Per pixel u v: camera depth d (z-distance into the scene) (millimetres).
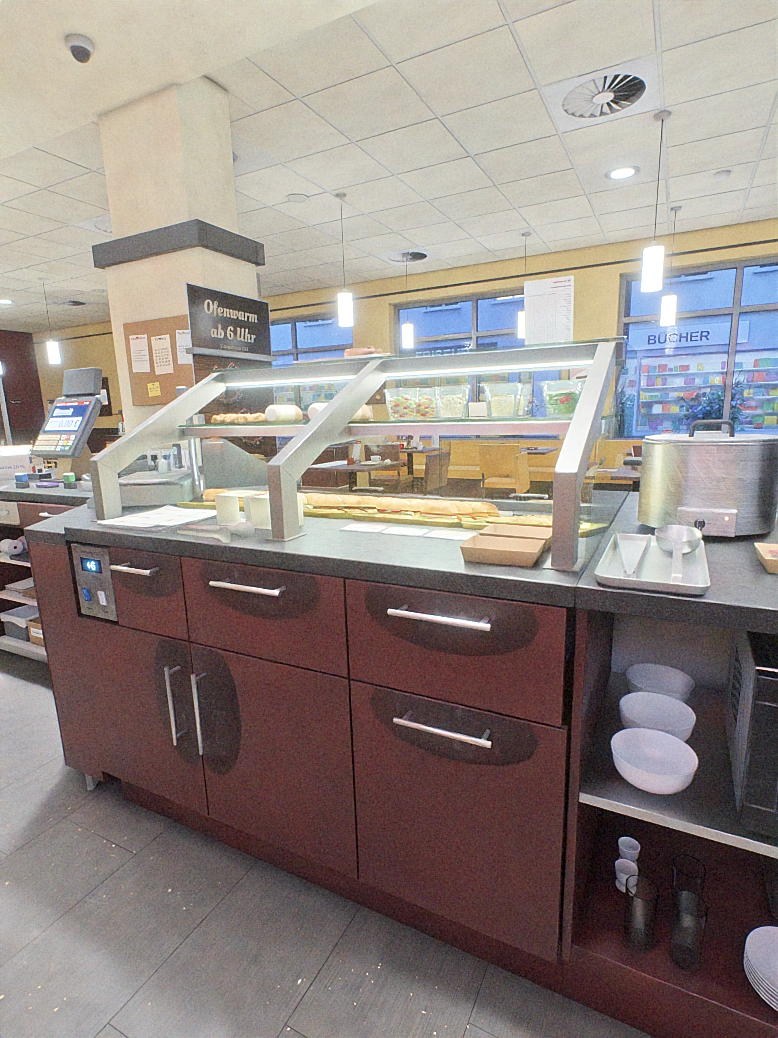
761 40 2807
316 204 4840
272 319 8688
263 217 5121
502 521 1401
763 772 871
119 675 1574
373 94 3184
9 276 6939
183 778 1530
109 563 1496
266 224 5312
